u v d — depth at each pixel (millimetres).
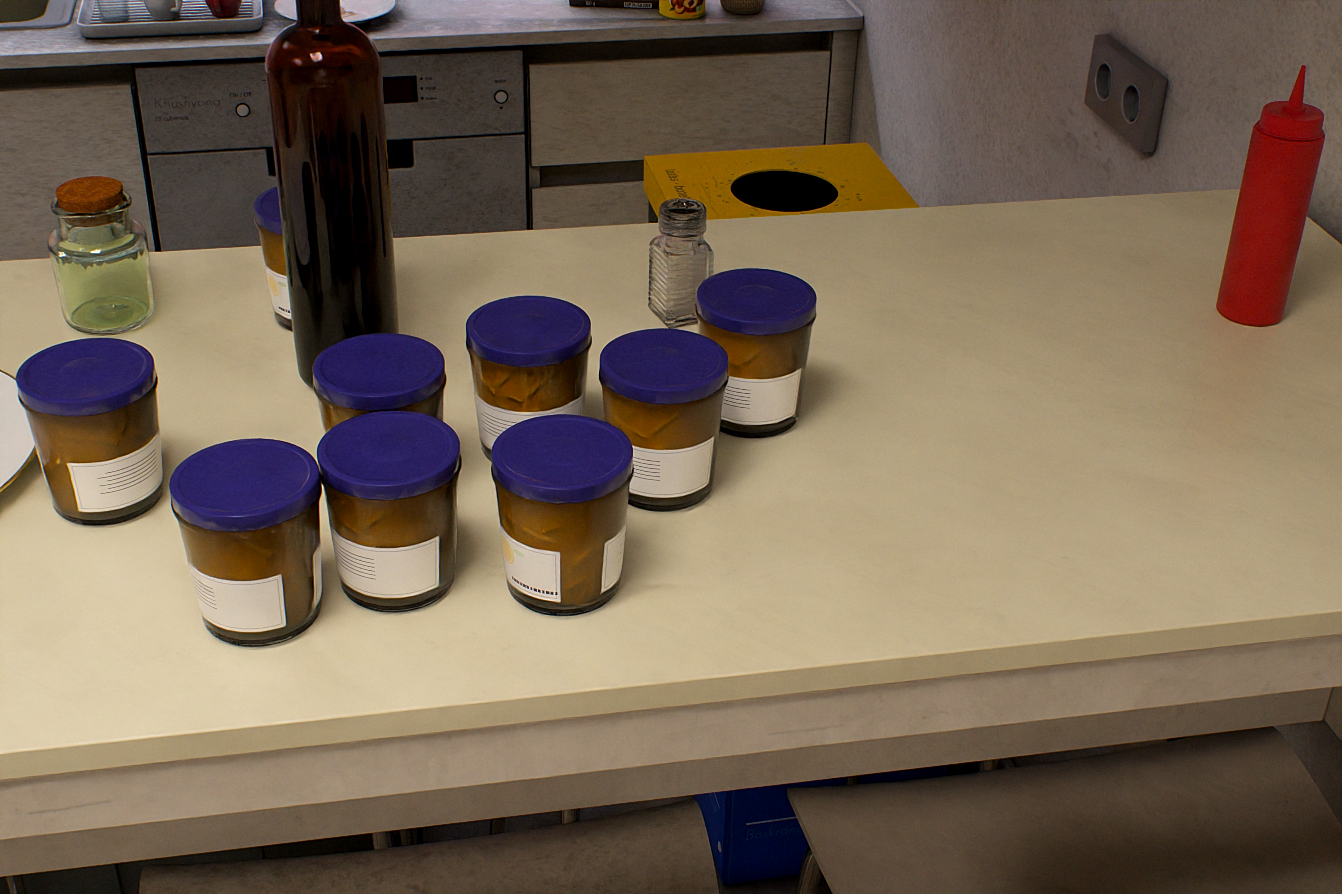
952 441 1200
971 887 1366
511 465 978
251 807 963
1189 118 1773
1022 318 1363
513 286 1389
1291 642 1054
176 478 958
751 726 1004
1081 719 1457
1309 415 1243
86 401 1027
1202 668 1051
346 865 1366
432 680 965
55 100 2579
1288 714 1504
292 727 935
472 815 1381
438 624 1009
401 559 990
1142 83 1830
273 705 944
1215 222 1532
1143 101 1832
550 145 2786
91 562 1053
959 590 1050
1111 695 1048
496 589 1040
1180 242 1494
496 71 2698
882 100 2713
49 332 1304
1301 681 1074
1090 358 1309
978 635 1012
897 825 1413
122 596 1025
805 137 2876
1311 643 1057
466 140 2749
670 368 1079
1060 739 1465
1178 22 1777
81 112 2596
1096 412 1239
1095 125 1986
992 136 2289
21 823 938
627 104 2777
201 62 2606
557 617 1017
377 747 958
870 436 1203
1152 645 1028
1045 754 2305
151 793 944
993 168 2296
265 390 1237
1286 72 1590
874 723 1022
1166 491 1151
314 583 988
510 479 967
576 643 997
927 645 1003
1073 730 1462
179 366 1264
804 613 1027
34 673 962
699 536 1093
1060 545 1094
